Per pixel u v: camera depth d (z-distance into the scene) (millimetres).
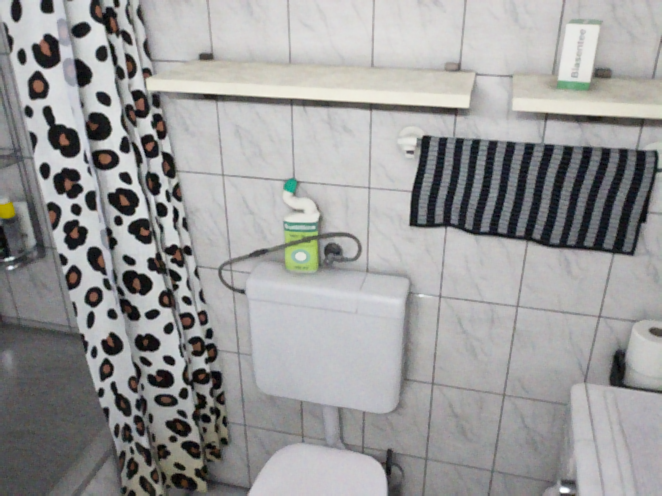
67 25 1311
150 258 1637
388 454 1898
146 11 1574
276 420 2085
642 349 1491
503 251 1614
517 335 1712
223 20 1535
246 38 1540
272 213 1739
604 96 1203
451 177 1492
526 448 1873
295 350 1754
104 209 1584
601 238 1464
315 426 2052
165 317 1717
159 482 1819
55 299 2097
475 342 1756
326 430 1925
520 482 1936
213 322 1967
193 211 1803
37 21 1314
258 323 1745
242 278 1863
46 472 2017
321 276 1707
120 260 1640
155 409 1861
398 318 1620
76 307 1545
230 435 2172
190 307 1836
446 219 1549
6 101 1799
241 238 1801
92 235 1515
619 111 1160
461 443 1928
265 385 1840
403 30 1438
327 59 1512
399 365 1698
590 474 1230
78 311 1553
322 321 1686
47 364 2083
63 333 2152
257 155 1672
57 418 2048
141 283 1661
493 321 1712
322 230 1722
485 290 1677
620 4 1306
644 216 1439
